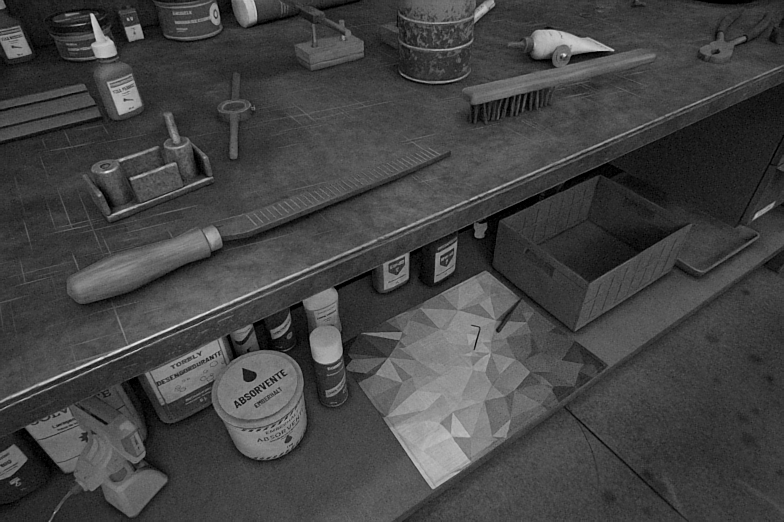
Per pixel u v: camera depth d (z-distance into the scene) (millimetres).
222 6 919
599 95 654
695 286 1437
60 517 989
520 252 1366
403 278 1433
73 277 371
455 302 1399
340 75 709
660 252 1355
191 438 1109
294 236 448
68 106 604
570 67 622
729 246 1560
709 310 1607
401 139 574
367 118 613
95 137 584
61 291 400
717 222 1639
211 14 810
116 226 461
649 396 1379
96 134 590
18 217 472
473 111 595
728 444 1275
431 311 1375
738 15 857
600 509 1162
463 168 528
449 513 1158
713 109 670
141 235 451
